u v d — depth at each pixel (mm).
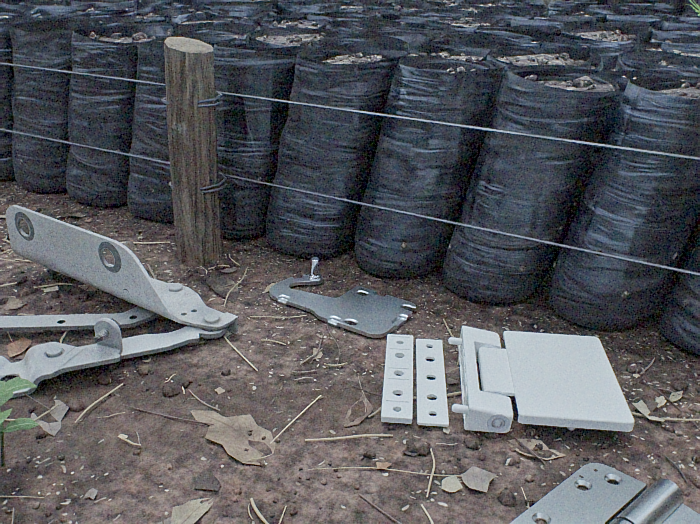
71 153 783
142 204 747
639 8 1192
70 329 531
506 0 1287
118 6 1010
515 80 527
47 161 804
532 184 541
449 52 722
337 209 641
